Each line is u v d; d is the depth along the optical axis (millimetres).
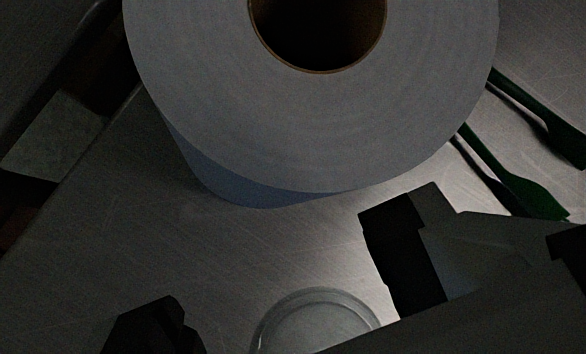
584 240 51
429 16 191
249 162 180
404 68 189
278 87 183
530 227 72
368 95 187
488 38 194
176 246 400
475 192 432
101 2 406
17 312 383
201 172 281
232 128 180
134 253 396
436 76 190
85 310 389
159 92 178
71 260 390
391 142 187
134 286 394
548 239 57
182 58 179
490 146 436
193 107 179
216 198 406
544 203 400
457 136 433
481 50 193
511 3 447
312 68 310
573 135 424
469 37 193
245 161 180
